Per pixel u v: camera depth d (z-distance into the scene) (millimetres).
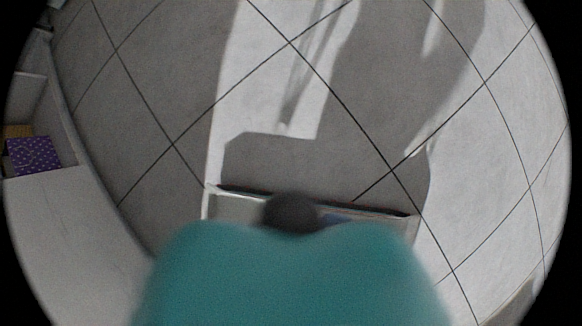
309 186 630
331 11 579
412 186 603
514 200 567
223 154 643
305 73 603
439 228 605
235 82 622
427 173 596
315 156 621
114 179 690
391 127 595
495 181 572
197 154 651
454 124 574
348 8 573
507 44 519
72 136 659
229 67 620
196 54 625
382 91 588
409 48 568
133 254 572
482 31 529
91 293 371
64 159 601
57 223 395
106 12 641
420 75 572
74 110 689
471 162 578
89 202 534
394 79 582
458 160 582
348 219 136
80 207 494
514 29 505
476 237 594
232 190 598
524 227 568
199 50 623
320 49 593
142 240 700
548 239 553
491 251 591
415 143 592
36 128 613
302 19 589
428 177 596
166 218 681
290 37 597
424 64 568
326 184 625
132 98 657
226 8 604
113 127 673
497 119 554
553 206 541
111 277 454
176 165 660
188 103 640
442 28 548
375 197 616
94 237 483
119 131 672
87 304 341
